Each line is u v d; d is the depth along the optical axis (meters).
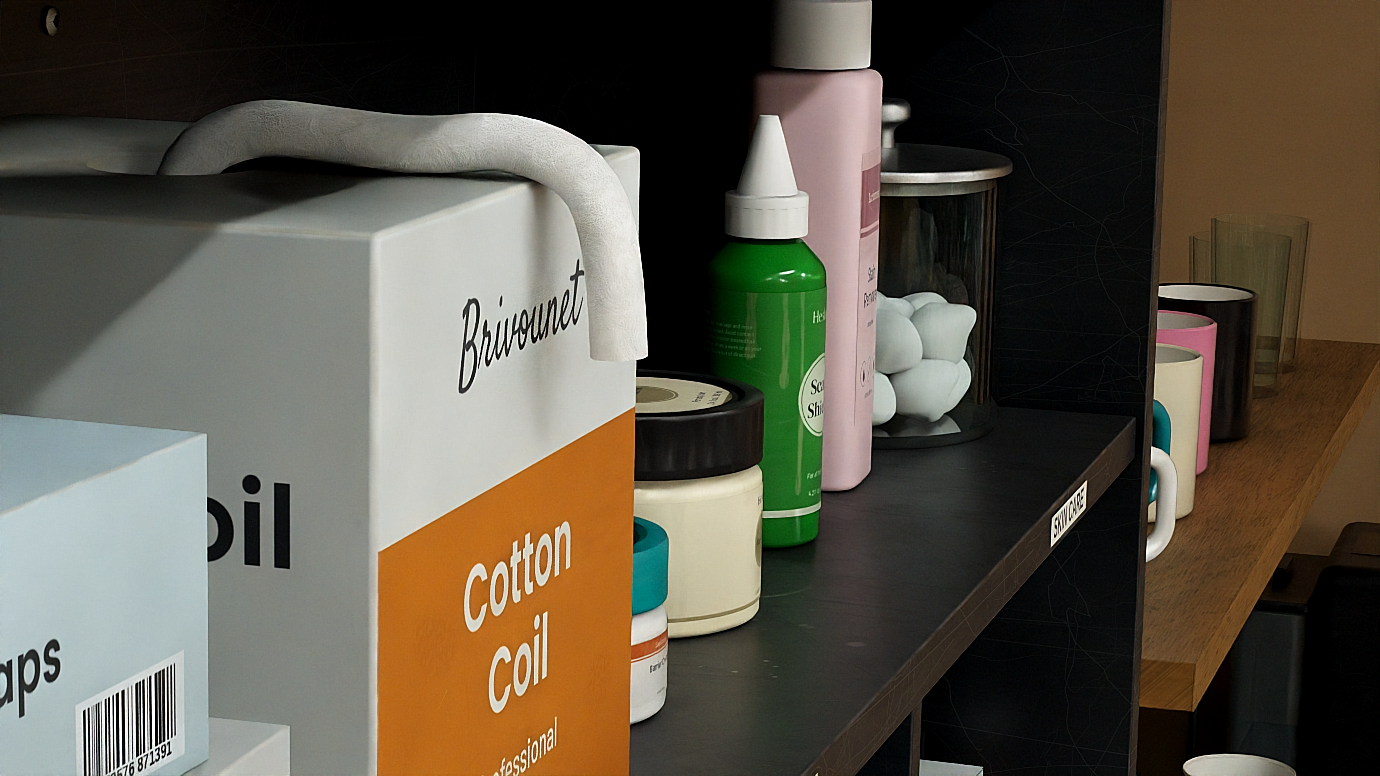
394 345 0.668
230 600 0.678
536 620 0.764
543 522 0.764
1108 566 1.393
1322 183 2.728
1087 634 1.401
